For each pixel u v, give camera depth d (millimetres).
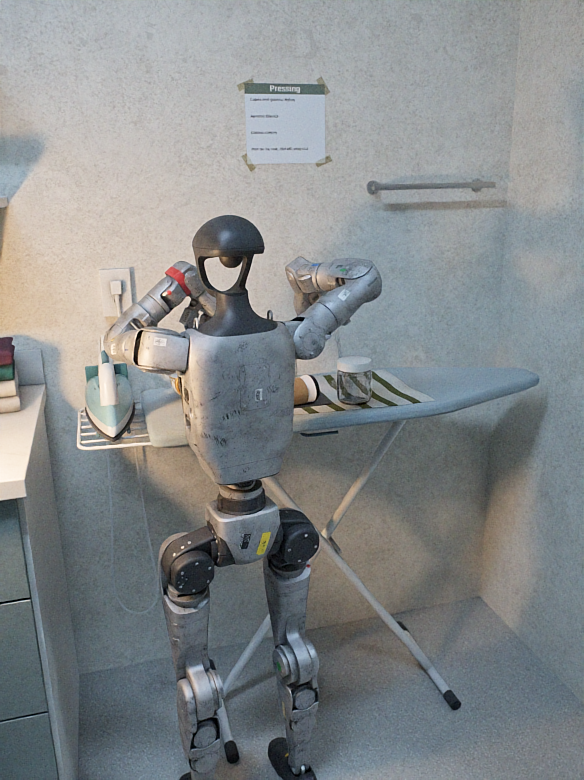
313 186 1808
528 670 1994
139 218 1712
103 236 1701
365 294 1332
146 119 1653
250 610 2121
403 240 1919
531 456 1982
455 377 1787
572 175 1697
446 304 2011
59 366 1759
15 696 1304
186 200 1731
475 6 1792
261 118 1722
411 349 2021
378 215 1879
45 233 1663
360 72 1759
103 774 1673
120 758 1719
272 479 1670
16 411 1528
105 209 1685
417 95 1816
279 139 1748
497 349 2097
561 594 1910
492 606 2279
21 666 1290
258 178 1764
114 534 1929
